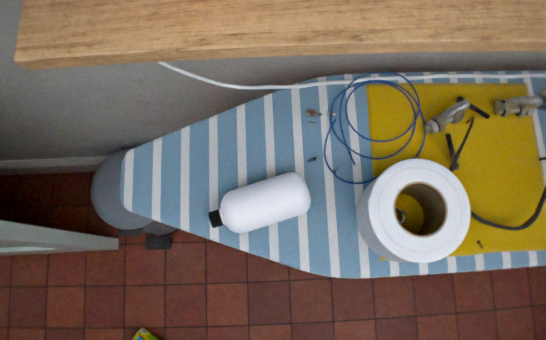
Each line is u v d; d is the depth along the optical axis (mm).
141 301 1523
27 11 338
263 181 676
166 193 726
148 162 739
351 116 757
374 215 611
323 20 333
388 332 1493
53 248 1332
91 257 1560
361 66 868
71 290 1532
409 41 329
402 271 694
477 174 731
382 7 336
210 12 335
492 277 1533
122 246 1570
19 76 833
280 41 329
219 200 723
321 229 711
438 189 617
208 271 1547
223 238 708
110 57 333
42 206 1607
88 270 1549
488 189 725
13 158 1461
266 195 652
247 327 1501
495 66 881
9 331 1496
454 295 1521
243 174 733
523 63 867
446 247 598
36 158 1476
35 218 1595
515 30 331
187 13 335
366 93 767
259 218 653
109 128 1190
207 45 328
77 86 900
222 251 1564
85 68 819
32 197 1614
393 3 337
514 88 769
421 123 753
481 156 739
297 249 703
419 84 771
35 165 1504
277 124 754
